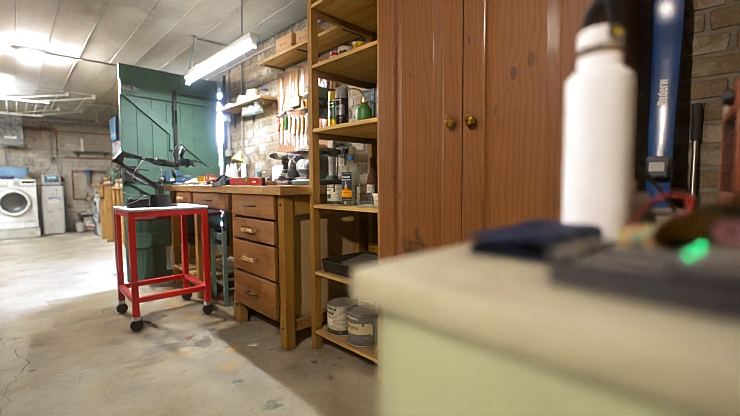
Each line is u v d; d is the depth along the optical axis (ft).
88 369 5.964
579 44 1.454
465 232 4.157
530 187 3.617
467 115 3.953
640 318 0.617
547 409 0.663
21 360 6.240
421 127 4.527
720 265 0.601
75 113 21.150
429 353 0.850
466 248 1.280
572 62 3.286
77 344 6.894
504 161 3.794
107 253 15.895
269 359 6.340
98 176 24.443
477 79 3.958
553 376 0.653
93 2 8.188
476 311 0.736
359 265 6.602
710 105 3.972
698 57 4.031
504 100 3.761
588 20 1.501
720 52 3.899
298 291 6.946
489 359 0.742
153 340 7.095
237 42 8.106
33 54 10.896
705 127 4.014
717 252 0.705
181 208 7.997
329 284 7.454
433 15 4.320
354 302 6.678
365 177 7.929
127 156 7.780
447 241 4.335
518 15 3.612
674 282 0.648
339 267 6.241
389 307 0.906
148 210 7.557
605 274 0.736
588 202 1.401
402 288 0.873
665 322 0.597
